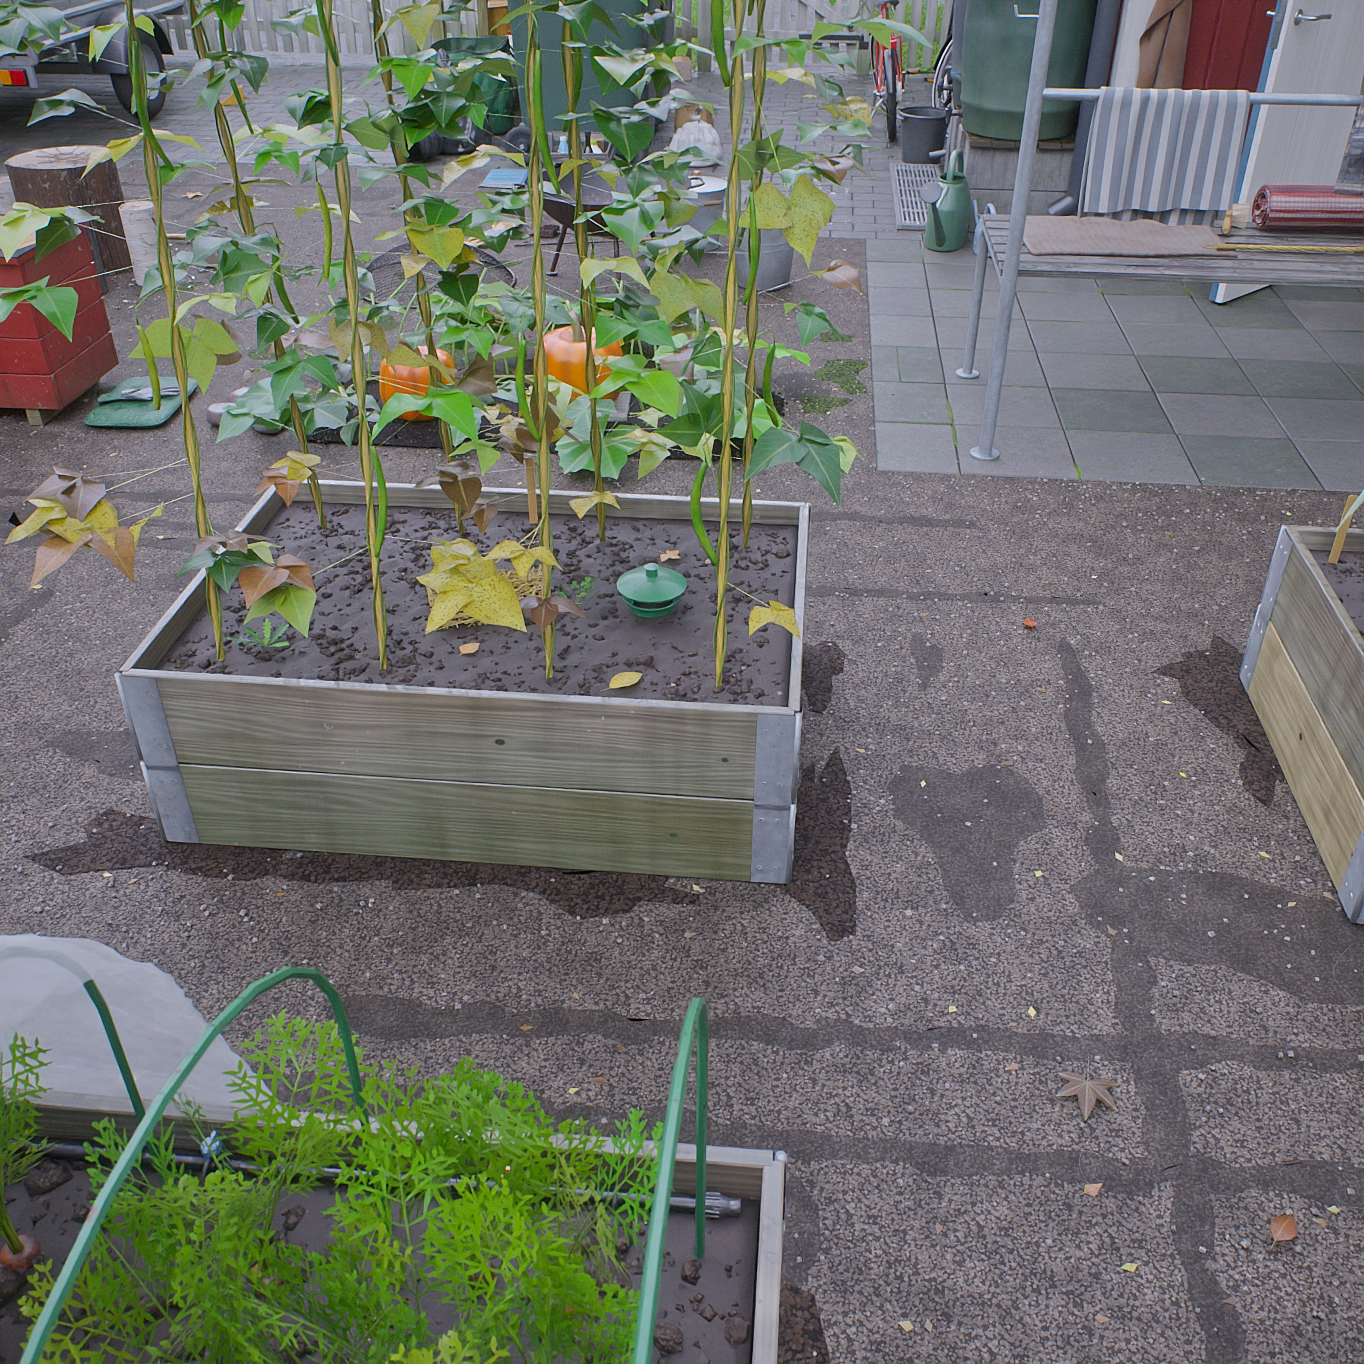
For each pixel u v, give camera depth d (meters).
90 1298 0.958
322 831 2.451
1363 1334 1.719
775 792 2.289
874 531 3.576
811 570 3.397
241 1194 1.001
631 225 2.207
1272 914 2.361
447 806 2.386
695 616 2.538
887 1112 2.004
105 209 5.337
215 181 6.775
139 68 1.992
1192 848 2.506
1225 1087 2.048
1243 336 4.875
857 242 5.882
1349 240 3.970
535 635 2.484
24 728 2.815
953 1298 1.757
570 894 2.389
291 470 2.190
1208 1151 1.951
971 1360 1.687
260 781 2.396
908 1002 2.185
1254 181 4.908
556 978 2.224
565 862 2.435
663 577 2.526
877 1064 2.079
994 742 2.782
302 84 9.012
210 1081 2.045
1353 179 3.485
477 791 2.359
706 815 2.338
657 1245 0.682
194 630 2.488
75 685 2.950
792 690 2.252
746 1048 2.102
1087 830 2.546
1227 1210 1.870
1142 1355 1.694
